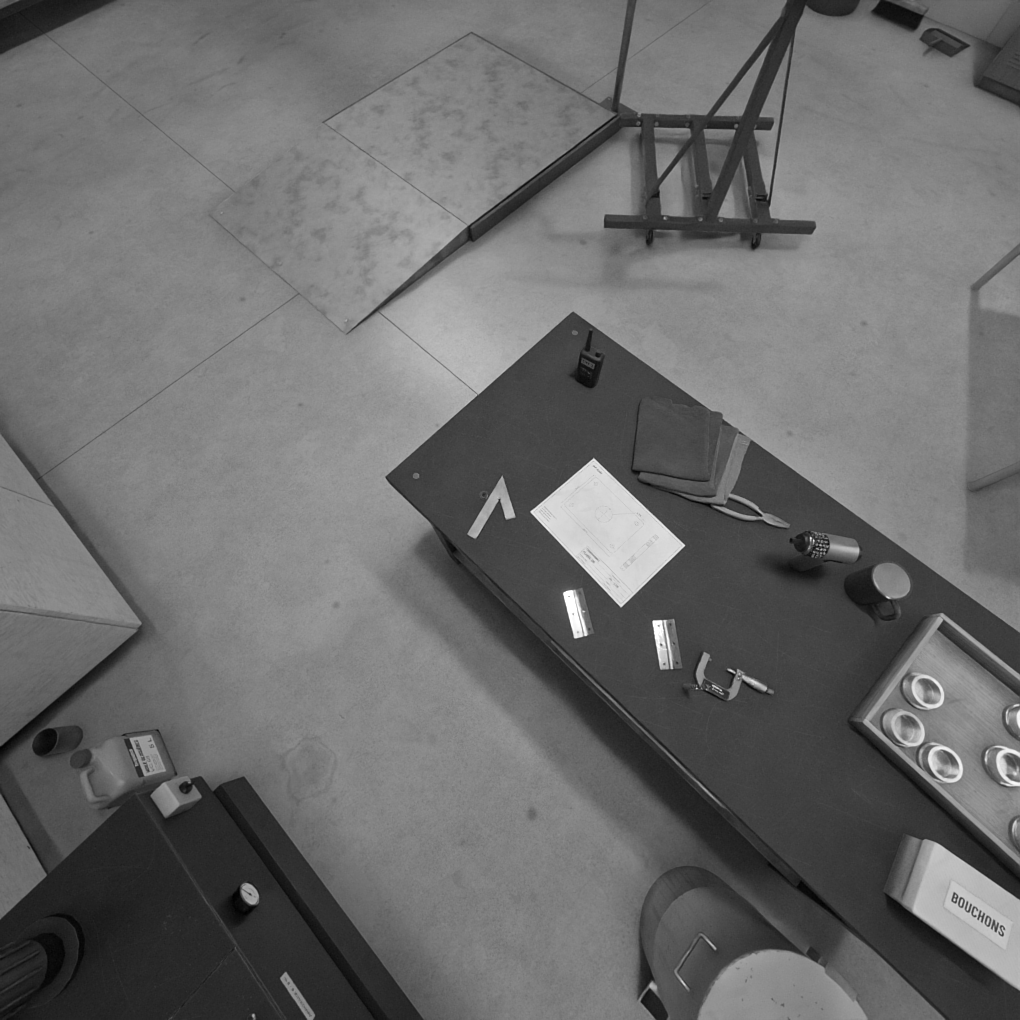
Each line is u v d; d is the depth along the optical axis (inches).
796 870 34.48
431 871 61.31
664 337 90.95
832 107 114.67
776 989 38.99
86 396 87.31
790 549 42.95
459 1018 56.19
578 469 45.93
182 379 88.46
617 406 48.38
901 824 35.43
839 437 83.05
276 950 48.03
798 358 88.99
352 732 67.14
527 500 44.84
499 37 125.96
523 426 47.65
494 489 45.01
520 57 122.77
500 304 94.12
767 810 35.82
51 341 91.81
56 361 90.13
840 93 116.53
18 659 54.96
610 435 47.21
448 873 61.22
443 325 92.40
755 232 95.76
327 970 51.14
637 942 58.57
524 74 114.56
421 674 69.79
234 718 67.90
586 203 103.85
